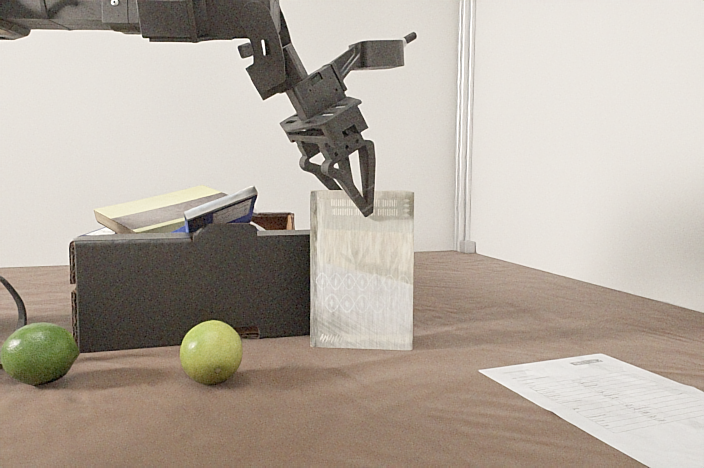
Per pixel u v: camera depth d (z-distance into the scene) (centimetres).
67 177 113.2
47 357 48.1
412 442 39.5
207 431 41.0
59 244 113.8
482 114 130.7
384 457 37.4
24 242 112.0
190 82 118.3
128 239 59.0
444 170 137.0
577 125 100.3
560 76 104.4
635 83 87.8
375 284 59.6
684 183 79.8
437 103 134.9
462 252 135.4
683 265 80.3
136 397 47.2
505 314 75.7
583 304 81.9
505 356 58.2
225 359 48.2
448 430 41.3
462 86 133.3
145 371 53.4
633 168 88.5
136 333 60.0
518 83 116.9
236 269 62.5
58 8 52.8
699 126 77.4
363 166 56.3
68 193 113.5
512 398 47.3
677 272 81.3
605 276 94.7
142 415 43.7
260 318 63.7
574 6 100.5
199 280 61.4
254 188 62.2
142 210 73.4
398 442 39.4
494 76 125.5
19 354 47.5
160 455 37.6
